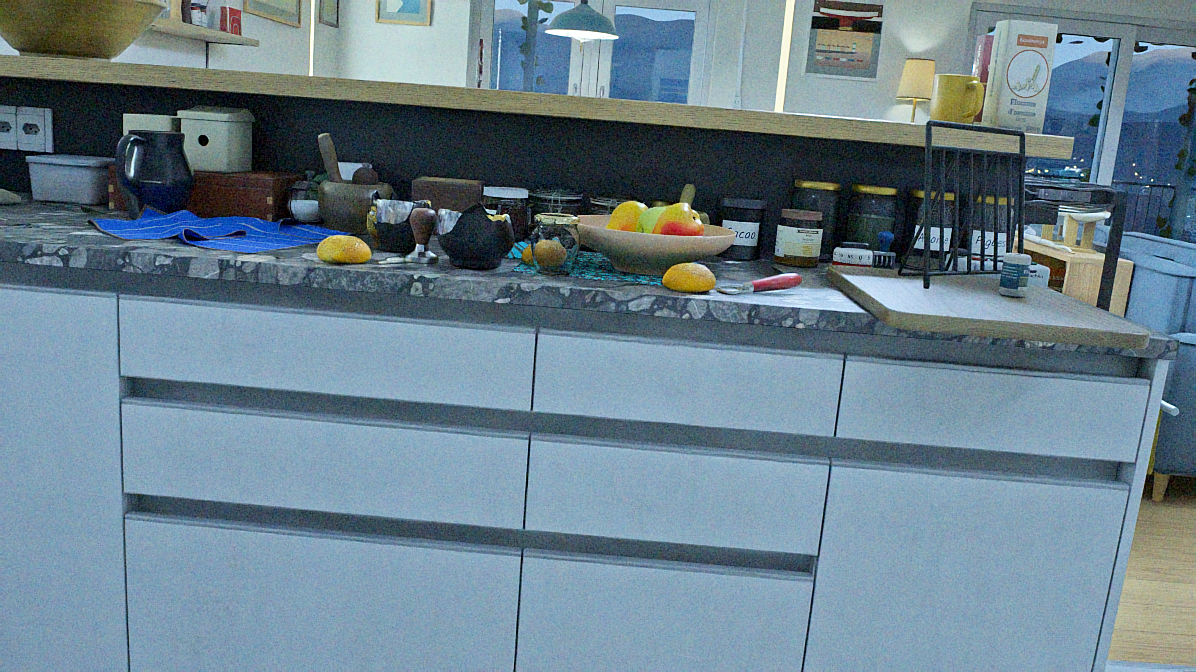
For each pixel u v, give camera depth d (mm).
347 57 6371
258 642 1474
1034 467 1419
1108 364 1384
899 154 1901
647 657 1454
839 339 1392
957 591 1414
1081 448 1364
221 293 1414
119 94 1936
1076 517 1384
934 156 1899
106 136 1954
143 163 1636
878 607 1424
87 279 1417
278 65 5332
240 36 4307
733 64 6285
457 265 1430
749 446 1430
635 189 1935
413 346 1371
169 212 1673
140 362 1392
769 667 1450
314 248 1510
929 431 1367
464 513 1418
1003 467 1421
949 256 1734
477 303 1402
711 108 1747
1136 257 3601
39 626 1485
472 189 1778
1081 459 1414
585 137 1918
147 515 1445
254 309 1372
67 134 1957
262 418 1401
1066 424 1357
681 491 1399
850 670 1446
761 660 1448
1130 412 1350
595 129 1914
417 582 1443
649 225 1501
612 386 1372
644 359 1362
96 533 1449
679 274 1364
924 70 6023
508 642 1457
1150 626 2432
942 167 1448
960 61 6224
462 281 1335
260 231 1643
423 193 1773
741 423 1376
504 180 1941
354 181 1734
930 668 1440
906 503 1390
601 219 1641
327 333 1372
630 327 1401
